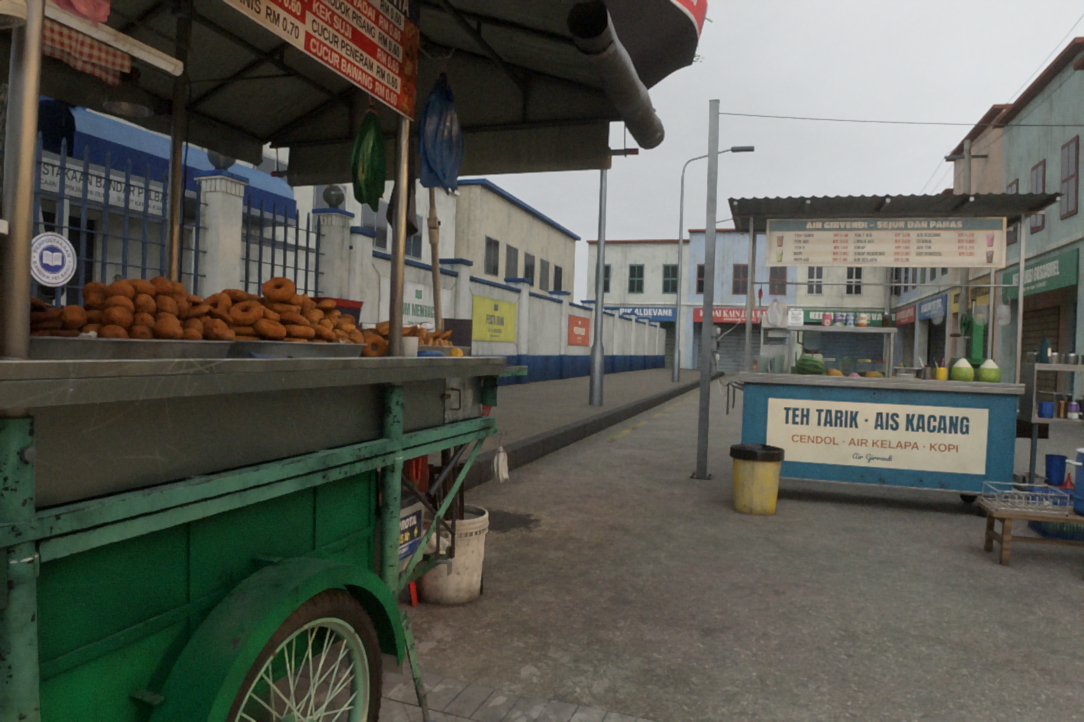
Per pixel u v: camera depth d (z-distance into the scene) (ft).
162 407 3.601
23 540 2.728
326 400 4.989
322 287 27.637
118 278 5.563
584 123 8.106
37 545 2.824
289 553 4.660
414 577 6.386
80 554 3.170
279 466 4.265
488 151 8.517
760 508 14.948
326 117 9.305
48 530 2.833
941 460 15.185
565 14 6.090
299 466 4.453
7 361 2.556
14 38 2.665
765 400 16.398
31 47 2.688
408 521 6.347
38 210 16.415
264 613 3.752
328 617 4.461
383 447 5.439
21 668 2.727
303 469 4.493
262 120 9.091
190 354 3.587
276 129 9.443
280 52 7.760
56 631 3.053
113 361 3.010
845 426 15.832
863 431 15.708
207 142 8.700
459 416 7.160
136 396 3.145
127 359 3.085
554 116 8.272
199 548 3.889
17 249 2.697
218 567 4.034
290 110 9.104
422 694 6.029
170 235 6.416
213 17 6.931
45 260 16.599
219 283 21.636
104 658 3.298
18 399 2.612
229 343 3.935
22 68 2.673
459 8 7.023
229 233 21.943
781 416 16.285
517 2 6.200
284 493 4.359
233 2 3.709
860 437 15.730
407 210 6.011
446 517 9.400
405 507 6.279
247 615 3.748
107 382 2.995
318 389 4.894
